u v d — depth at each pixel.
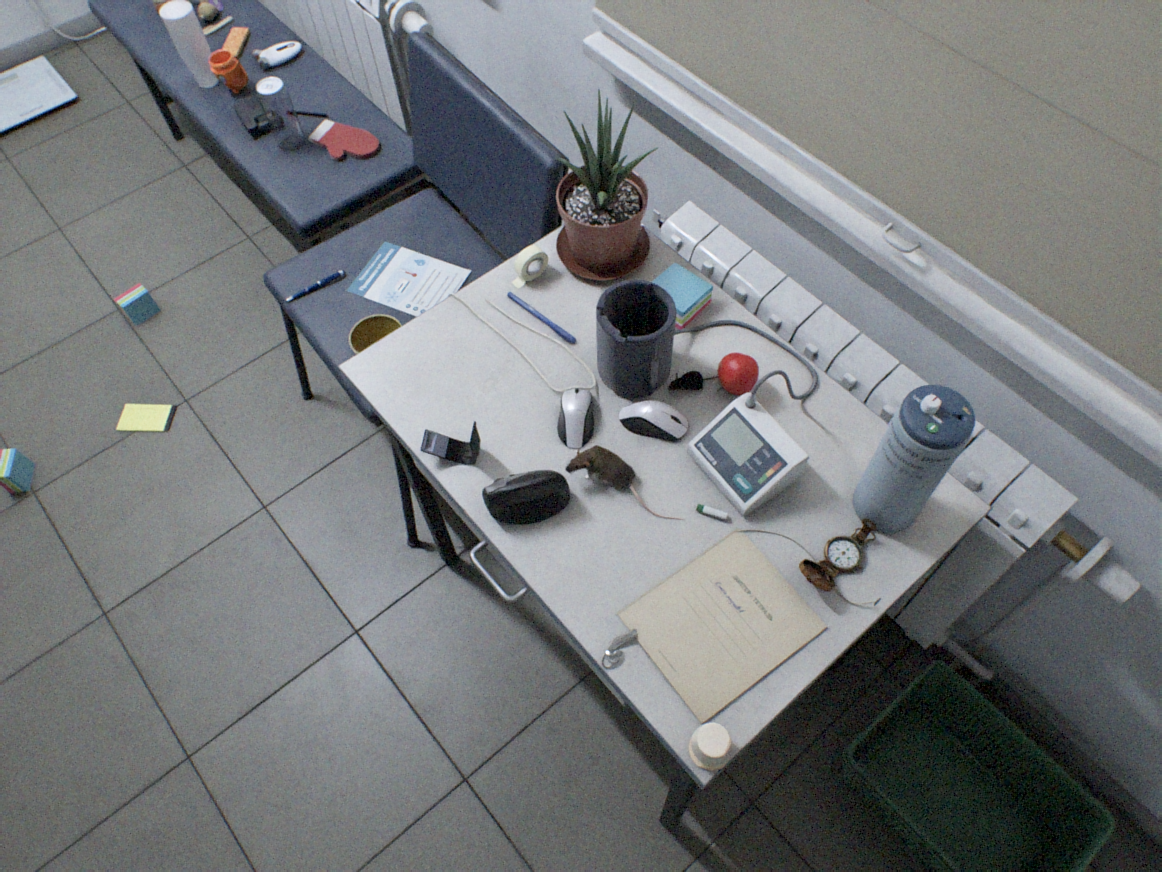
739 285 1.466
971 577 1.408
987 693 1.778
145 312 2.314
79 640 1.871
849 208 1.278
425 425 1.262
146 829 1.673
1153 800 1.570
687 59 1.365
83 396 2.203
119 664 1.842
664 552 1.152
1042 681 1.626
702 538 1.161
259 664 1.836
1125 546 1.264
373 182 1.958
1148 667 1.375
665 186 1.650
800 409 1.265
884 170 1.184
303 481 2.064
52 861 1.647
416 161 1.819
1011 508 1.250
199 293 2.374
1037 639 1.562
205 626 1.882
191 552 1.973
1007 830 1.602
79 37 2.980
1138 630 1.344
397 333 1.351
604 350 1.219
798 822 1.658
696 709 1.041
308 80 2.148
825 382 1.288
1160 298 0.978
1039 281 1.092
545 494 1.151
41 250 2.468
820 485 1.199
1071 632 1.475
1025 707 1.711
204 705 1.794
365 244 1.817
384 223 1.848
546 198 1.482
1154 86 0.855
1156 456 1.068
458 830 1.662
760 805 1.675
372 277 1.769
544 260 1.386
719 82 1.338
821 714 1.762
